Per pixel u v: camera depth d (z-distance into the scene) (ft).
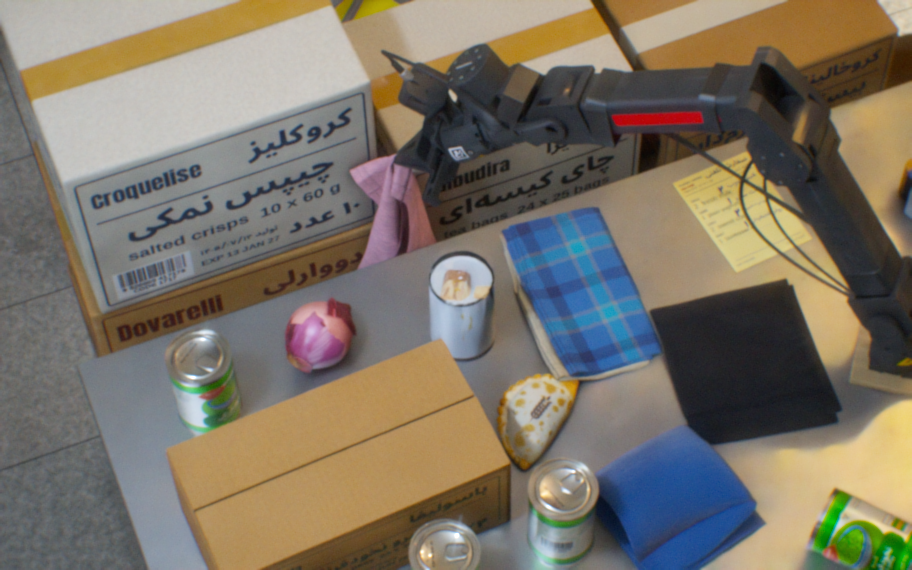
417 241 7.846
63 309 11.046
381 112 8.036
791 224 7.842
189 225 7.504
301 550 6.613
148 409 7.426
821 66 8.415
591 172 8.362
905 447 7.272
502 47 8.216
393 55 6.975
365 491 6.718
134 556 10.183
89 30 7.446
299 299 7.690
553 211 7.903
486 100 6.999
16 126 11.786
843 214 6.779
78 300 9.003
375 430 6.844
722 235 7.818
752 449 7.280
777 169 6.622
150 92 7.272
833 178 6.720
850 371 7.459
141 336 7.967
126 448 7.334
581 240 7.786
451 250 7.806
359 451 6.784
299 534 6.639
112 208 7.257
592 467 7.251
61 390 10.751
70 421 10.641
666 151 8.477
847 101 8.709
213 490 6.727
